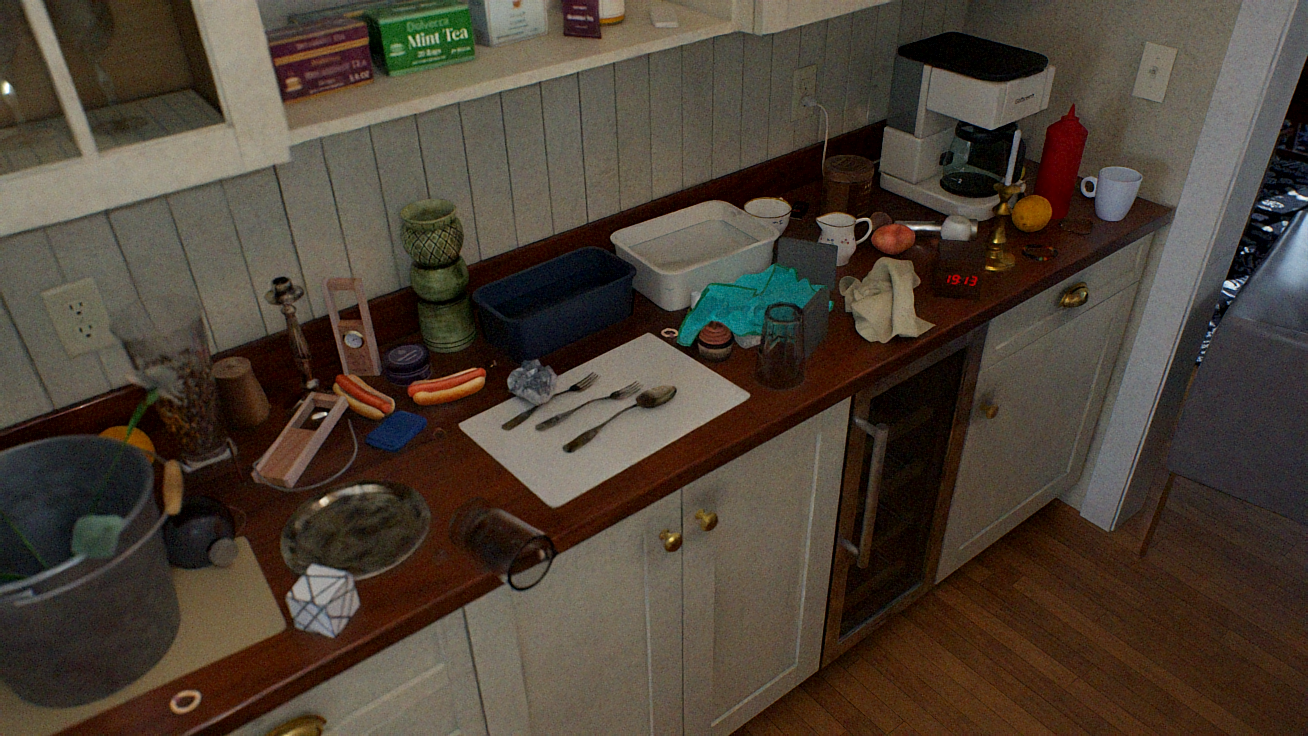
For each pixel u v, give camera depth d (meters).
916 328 1.683
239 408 1.507
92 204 1.045
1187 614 2.344
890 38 2.206
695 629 1.707
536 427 1.512
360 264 1.636
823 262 1.820
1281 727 2.086
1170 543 2.538
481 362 1.675
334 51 1.275
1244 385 2.112
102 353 1.439
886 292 1.743
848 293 1.795
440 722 1.399
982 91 1.898
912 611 2.371
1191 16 1.951
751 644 1.878
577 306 1.672
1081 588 2.419
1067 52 2.187
